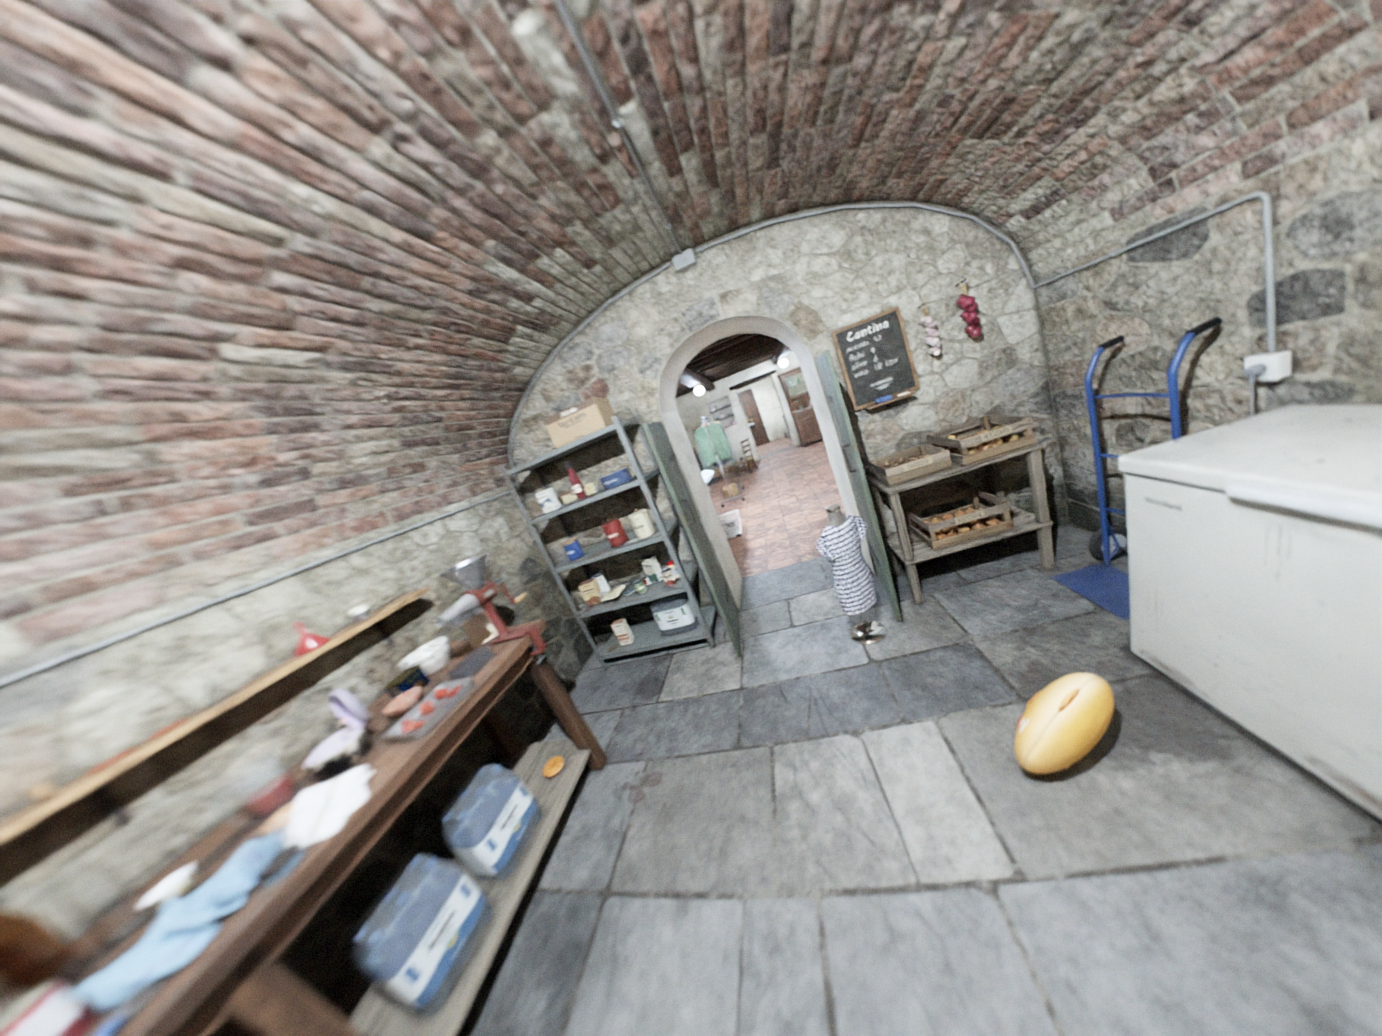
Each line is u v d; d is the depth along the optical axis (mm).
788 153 1378
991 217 1685
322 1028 622
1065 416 1858
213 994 528
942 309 1882
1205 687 949
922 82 1067
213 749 951
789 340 2368
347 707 1085
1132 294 1312
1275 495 658
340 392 1301
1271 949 570
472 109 816
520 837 1254
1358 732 633
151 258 674
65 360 672
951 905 827
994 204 1596
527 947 1061
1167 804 824
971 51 953
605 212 1413
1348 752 655
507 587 2284
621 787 1556
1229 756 850
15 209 500
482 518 2269
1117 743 994
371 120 726
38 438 696
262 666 1114
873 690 1559
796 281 1973
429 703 1137
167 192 617
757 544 3832
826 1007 744
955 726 1259
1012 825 926
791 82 1041
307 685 1210
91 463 791
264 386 1060
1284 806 725
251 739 1032
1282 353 929
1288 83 734
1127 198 1193
